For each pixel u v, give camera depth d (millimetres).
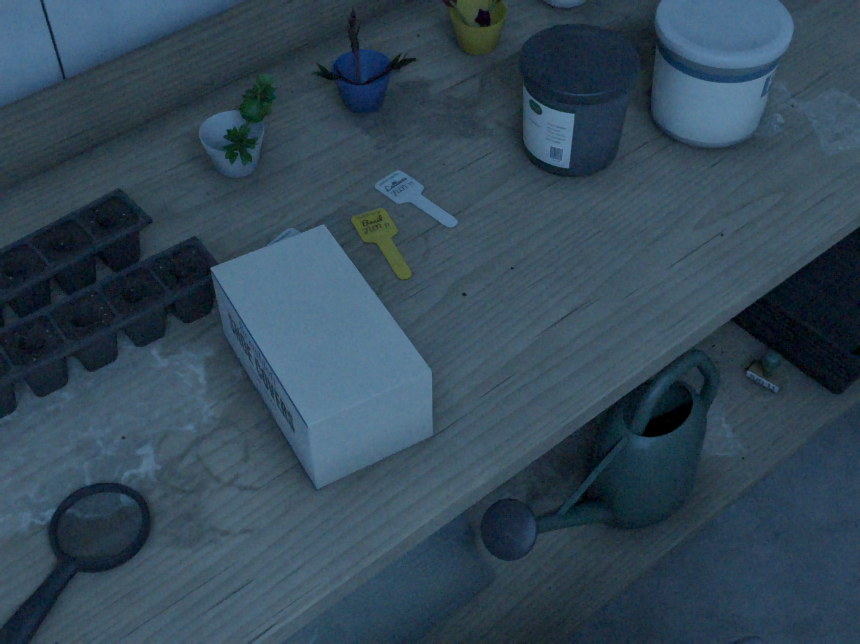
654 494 1681
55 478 1031
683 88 1269
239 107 1380
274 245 1088
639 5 1516
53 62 1266
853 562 1937
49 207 1267
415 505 1010
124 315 1079
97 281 1192
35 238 1152
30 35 1228
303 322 1024
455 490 1020
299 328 1019
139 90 1326
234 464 1040
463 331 1143
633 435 1626
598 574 1702
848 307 1969
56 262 1130
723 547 1958
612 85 1201
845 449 2089
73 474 1034
